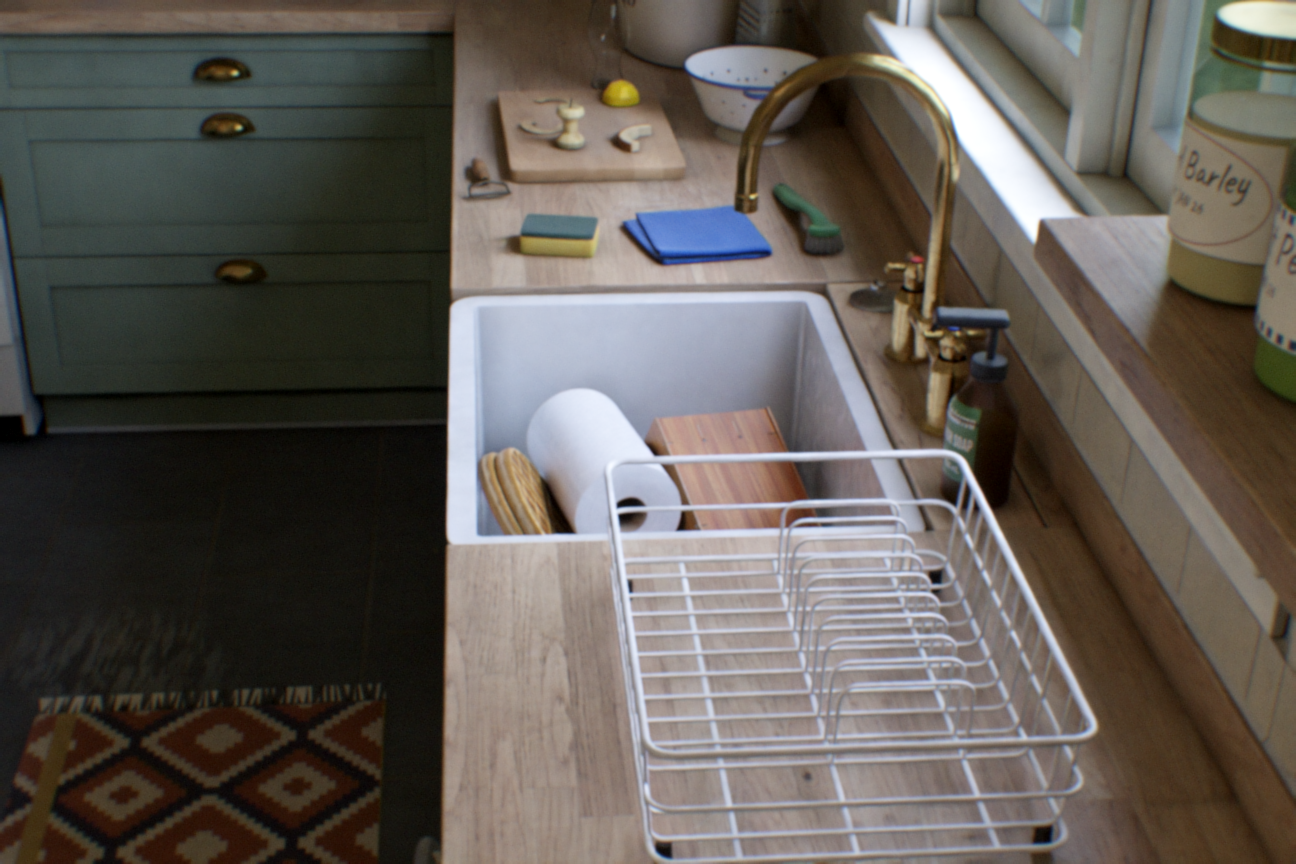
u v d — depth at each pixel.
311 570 3.347
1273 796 1.325
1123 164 1.873
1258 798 1.351
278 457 3.725
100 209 3.524
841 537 1.536
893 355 2.075
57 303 3.607
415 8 3.373
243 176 3.518
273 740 2.894
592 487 2.016
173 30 3.331
